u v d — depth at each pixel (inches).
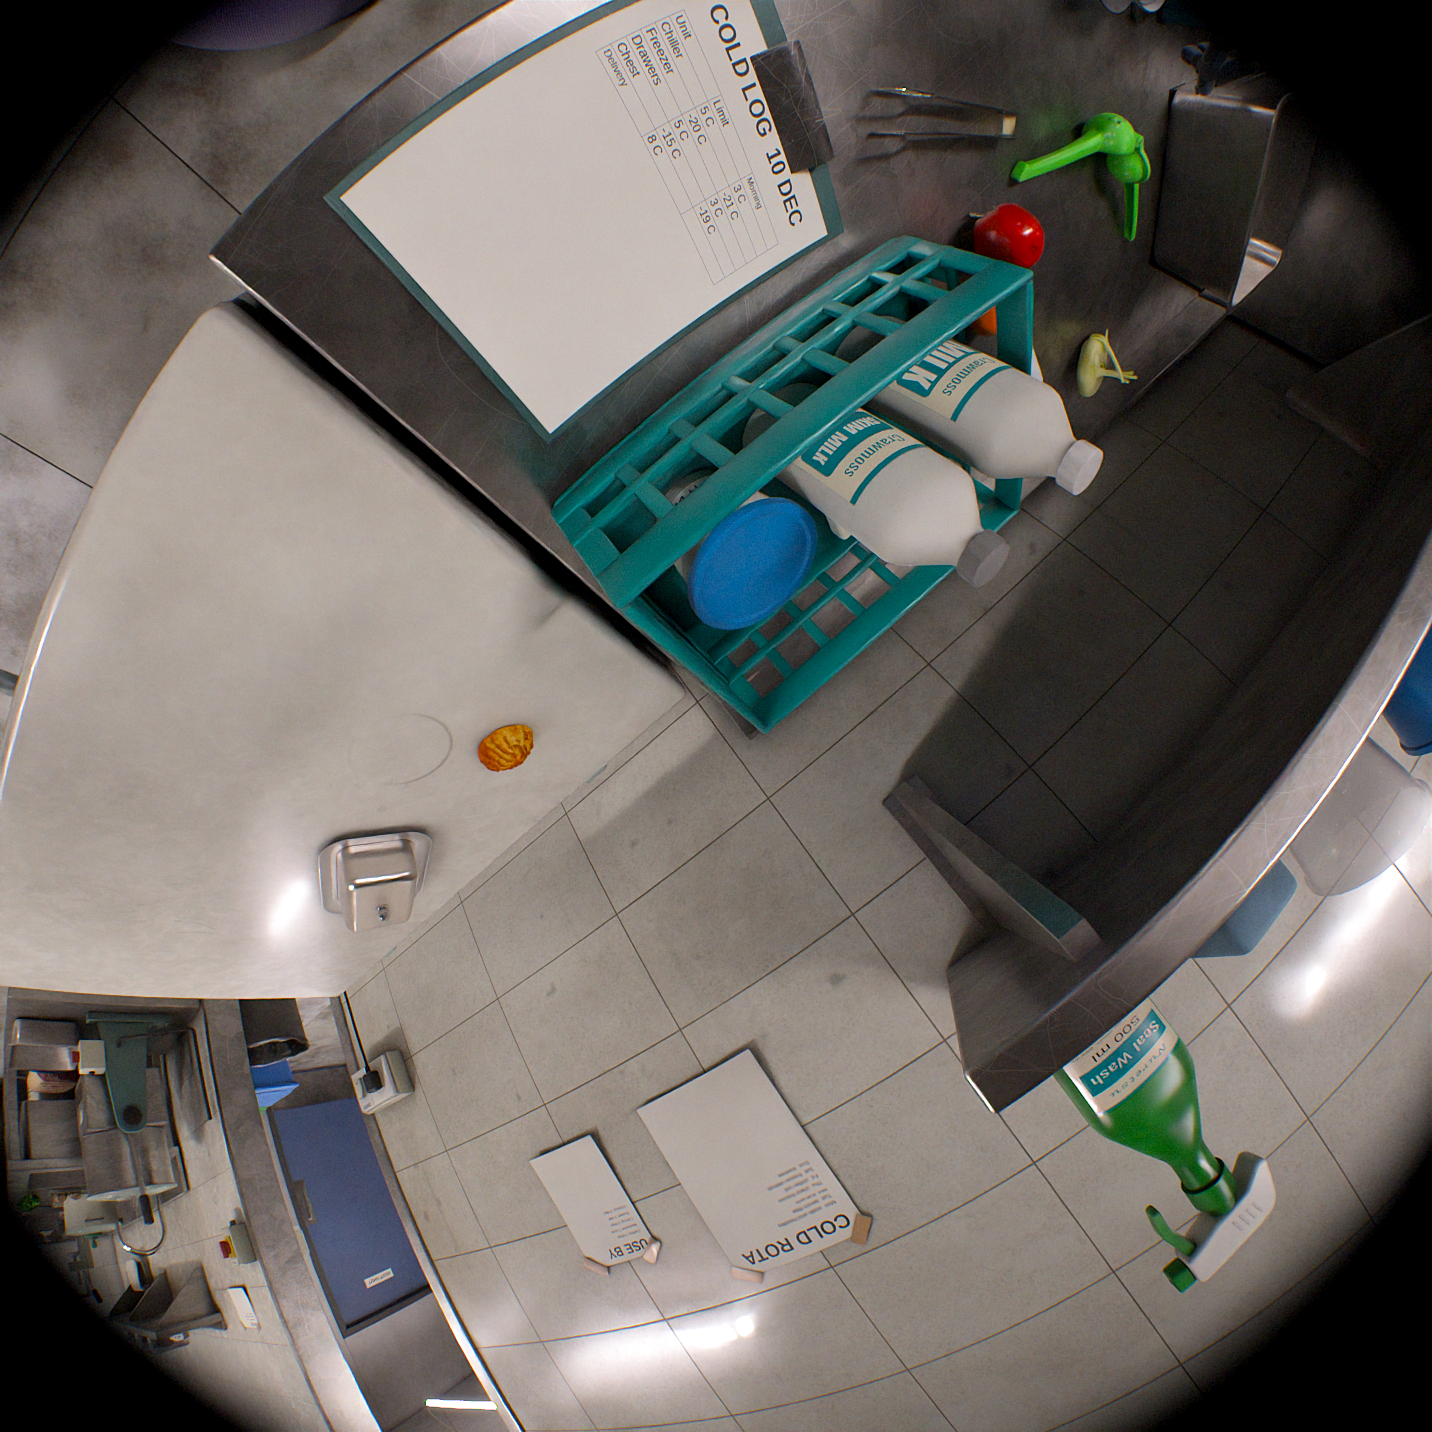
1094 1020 8.04
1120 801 21.09
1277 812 7.49
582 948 30.55
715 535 14.53
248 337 7.84
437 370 11.12
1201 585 21.87
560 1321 21.45
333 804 19.10
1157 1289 11.54
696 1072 25.15
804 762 28.85
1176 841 10.86
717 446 13.18
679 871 29.73
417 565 14.44
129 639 10.10
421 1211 28.03
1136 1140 8.00
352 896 20.77
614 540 17.62
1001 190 13.67
